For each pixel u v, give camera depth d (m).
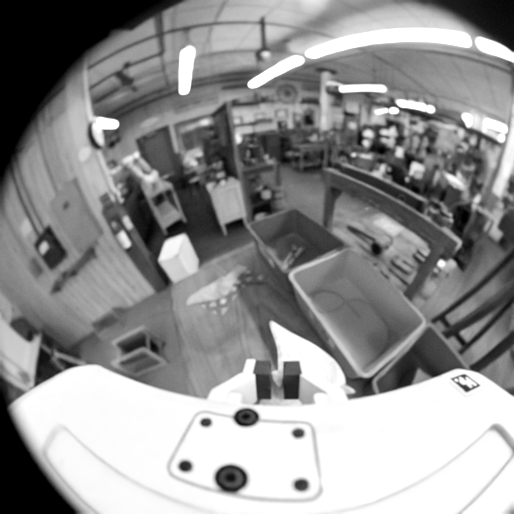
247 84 2.917
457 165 3.301
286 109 4.116
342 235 1.041
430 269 0.480
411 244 0.994
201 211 3.096
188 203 3.508
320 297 0.655
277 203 2.477
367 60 1.642
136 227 2.304
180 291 0.697
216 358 0.516
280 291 0.684
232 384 0.069
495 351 0.408
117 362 0.899
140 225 2.509
